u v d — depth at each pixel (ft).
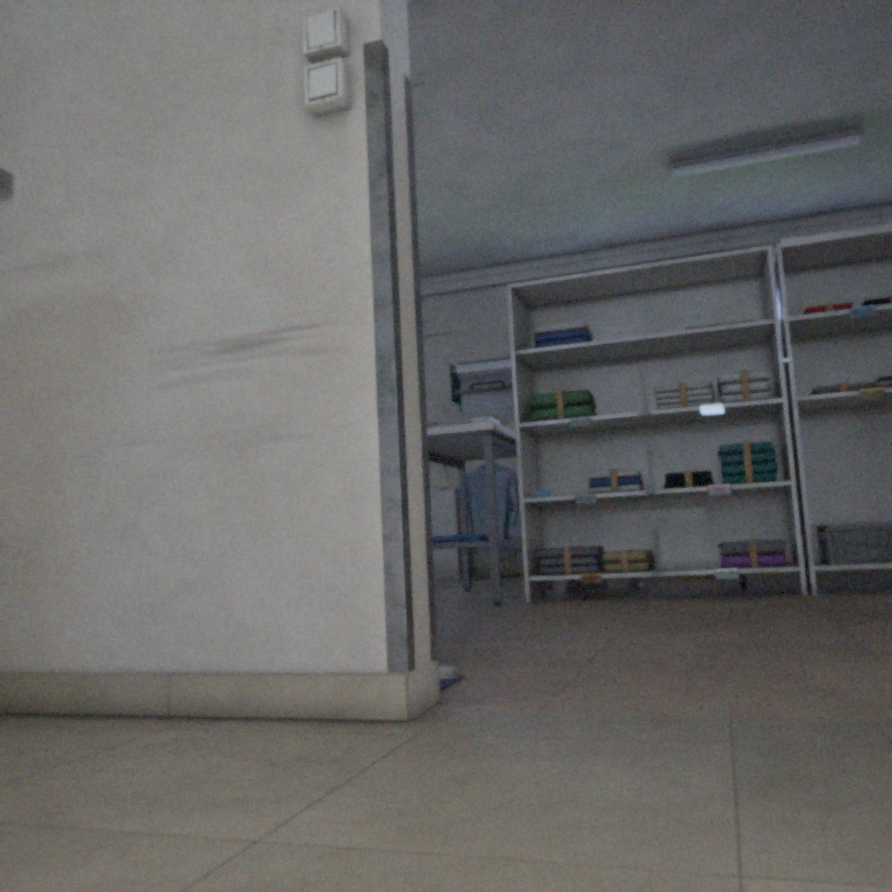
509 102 15.607
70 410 5.322
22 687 5.174
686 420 13.104
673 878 2.192
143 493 5.076
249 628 4.748
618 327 13.797
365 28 4.917
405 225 5.011
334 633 4.577
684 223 22.089
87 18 5.623
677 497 13.213
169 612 4.929
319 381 4.770
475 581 21.205
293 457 4.772
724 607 10.172
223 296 5.040
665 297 13.602
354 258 4.781
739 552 11.813
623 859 2.339
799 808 2.693
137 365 5.191
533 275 24.271
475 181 18.916
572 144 17.382
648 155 18.054
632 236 22.851
